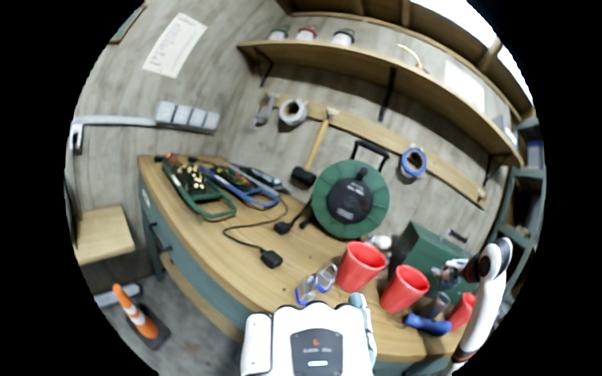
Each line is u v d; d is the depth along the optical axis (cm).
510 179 35.4
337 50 50.2
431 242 35.8
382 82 60.6
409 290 25.1
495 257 8.8
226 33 53.8
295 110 78.6
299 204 78.4
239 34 60.7
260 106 81.1
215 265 26.9
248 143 92.3
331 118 73.1
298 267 37.3
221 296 27.9
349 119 70.5
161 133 55.3
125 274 40.1
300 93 79.5
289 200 78.3
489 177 42.9
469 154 50.9
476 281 12.1
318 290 31.6
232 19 49.2
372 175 50.0
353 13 68.1
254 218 51.0
